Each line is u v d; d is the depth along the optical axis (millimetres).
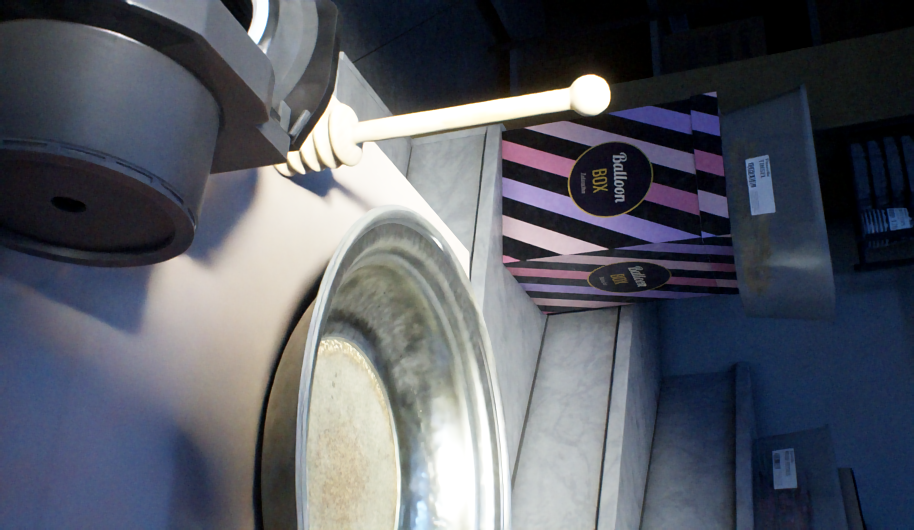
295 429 252
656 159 1872
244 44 191
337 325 347
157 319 255
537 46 4353
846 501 1782
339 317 348
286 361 289
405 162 2022
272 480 273
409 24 3157
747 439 2001
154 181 175
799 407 2256
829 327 2305
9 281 211
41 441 214
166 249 196
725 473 1940
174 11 175
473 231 1873
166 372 256
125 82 176
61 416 220
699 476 1949
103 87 173
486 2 4089
